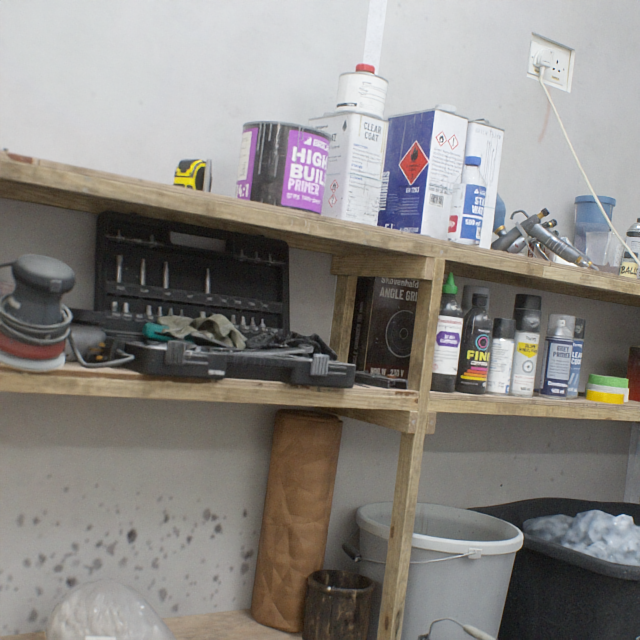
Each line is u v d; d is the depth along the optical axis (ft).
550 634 6.660
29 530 5.544
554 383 6.811
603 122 8.455
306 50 6.470
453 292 6.159
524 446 8.136
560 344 6.808
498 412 6.364
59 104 5.463
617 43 8.491
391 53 6.924
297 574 6.110
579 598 6.458
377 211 6.122
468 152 6.606
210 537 6.297
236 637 5.925
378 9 6.818
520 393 6.599
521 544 6.422
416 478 5.947
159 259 5.735
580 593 6.453
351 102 6.015
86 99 5.558
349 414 6.376
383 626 5.984
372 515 6.987
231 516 6.384
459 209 6.158
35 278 4.239
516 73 7.733
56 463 5.613
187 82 5.945
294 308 6.570
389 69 6.924
